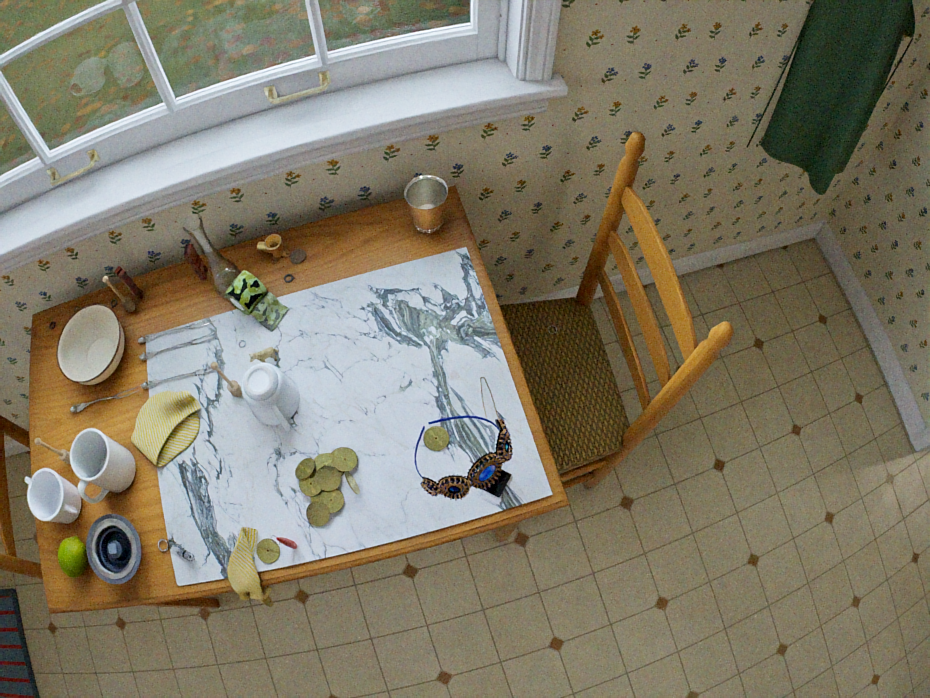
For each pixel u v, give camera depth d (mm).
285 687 1325
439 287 1009
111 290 1002
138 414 895
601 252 1142
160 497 839
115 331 947
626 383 1732
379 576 1480
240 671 1335
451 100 952
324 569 808
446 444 890
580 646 1402
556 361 1272
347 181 1085
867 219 1686
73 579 761
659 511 1565
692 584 1470
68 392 908
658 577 1483
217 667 1333
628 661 1379
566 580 1483
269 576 797
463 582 1480
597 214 1451
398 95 957
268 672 1341
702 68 1067
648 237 919
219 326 970
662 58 1019
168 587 775
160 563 791
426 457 883
